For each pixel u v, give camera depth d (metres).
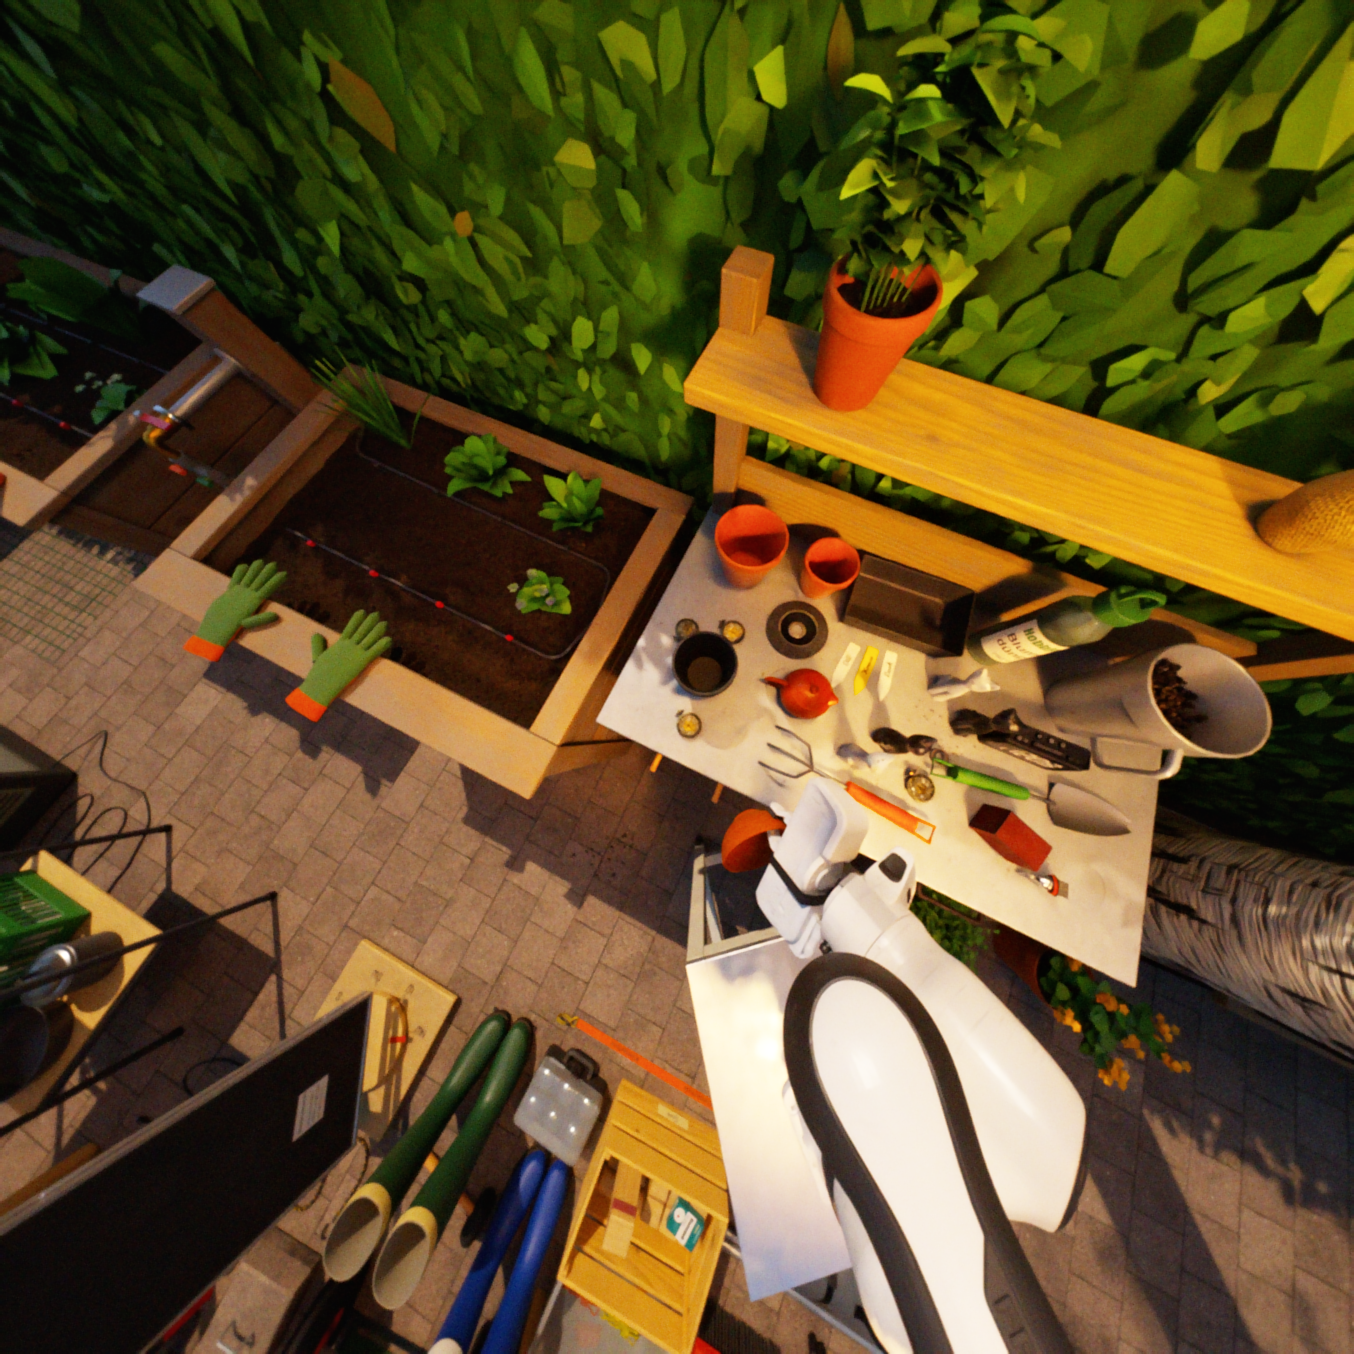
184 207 0.730
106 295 0.863
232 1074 0.811
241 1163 0.789
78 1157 1.047
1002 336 0.413
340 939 1.222
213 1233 0.741
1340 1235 1.012
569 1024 1.155
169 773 1.373
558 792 1.345
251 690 1.460
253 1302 0.935
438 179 0.522
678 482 0.931
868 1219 0.149
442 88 0.421
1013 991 1.170
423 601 0.770
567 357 0.716
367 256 0.658
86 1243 0.620
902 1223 0.144
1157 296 0.318
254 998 1.178
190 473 0.934
